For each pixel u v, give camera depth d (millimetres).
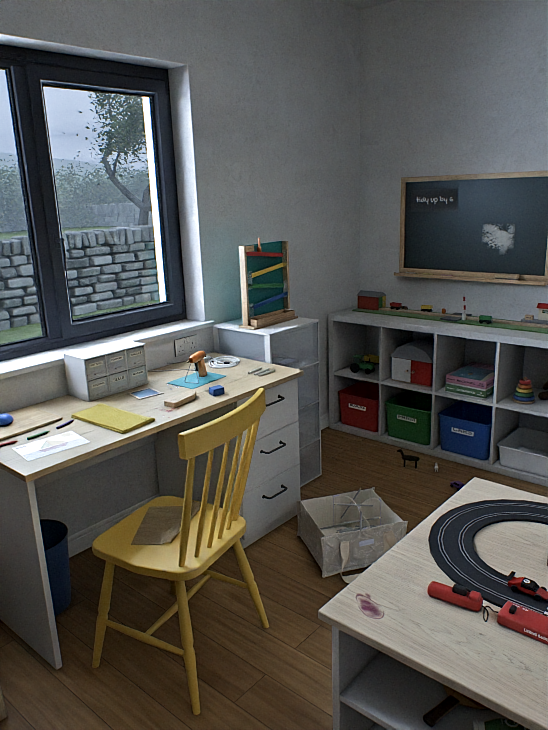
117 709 1903
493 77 3288
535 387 3520
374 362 4004
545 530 1785
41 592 2003
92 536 2791
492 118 3339
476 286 3614
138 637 1959
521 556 1666
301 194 3550
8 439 2111
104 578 2003
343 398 3965
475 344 3701
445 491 3176
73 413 2342
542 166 3229
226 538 1982
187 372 2662
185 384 2641
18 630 2227
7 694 1977
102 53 2529
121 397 2507
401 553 1700
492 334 3190
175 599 2409
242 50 3042
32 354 2599
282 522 2922
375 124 3805
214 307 3166
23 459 1943
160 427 2199
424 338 3761
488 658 1313
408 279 3898
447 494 3144
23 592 2108
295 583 2479
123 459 2875
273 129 3293
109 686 1993
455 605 1482
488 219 3468
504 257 3457
